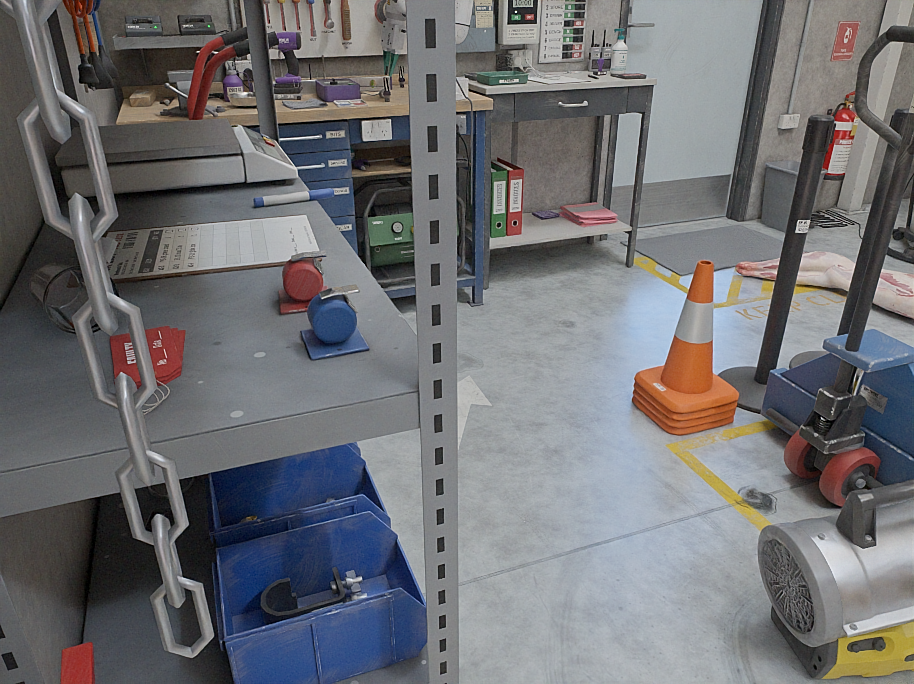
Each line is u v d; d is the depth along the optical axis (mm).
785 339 2874
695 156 4118
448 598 777
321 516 979
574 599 1659
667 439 2244
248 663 799
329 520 987
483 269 3313
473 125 2852
